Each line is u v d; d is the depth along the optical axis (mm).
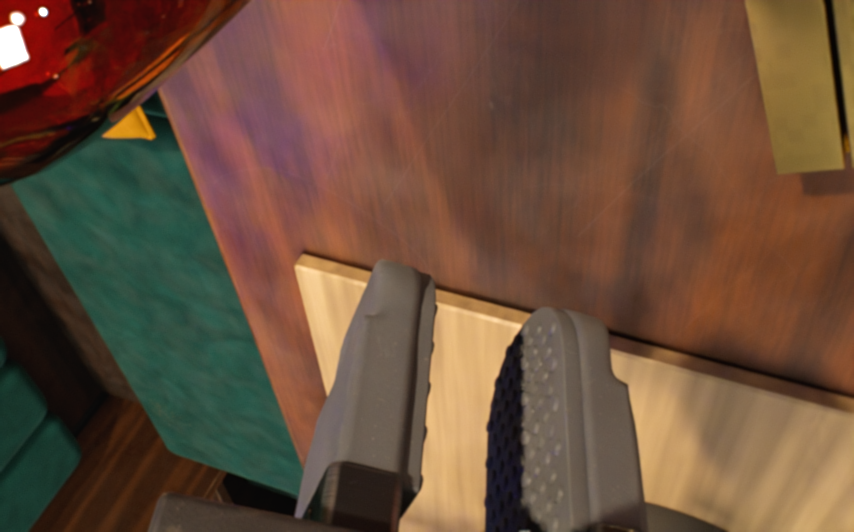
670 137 288
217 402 1299
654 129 288
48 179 1019
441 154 334
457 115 317
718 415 367
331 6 304
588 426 139
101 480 1596
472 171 335
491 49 290
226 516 105
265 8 316
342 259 411
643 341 369
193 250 1009
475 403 438
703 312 342
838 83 233
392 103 325
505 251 361
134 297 1153
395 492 120
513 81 296
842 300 310
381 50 309
